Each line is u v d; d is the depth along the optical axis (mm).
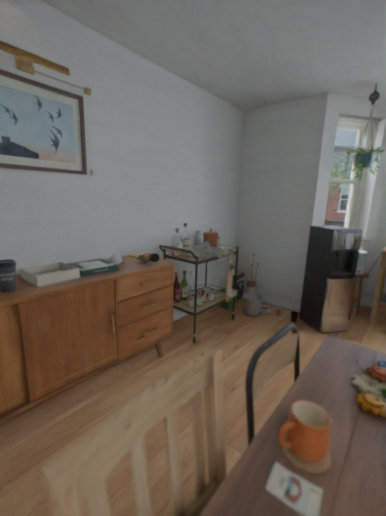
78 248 1910
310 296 2770
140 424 481
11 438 1414
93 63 1775
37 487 1183
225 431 1486
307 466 544
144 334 1888
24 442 1392
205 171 2851
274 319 2926
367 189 3100
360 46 1862
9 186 1529
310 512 469
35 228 1670
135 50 1961
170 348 2309
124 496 1153
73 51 1671
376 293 2811
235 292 2658
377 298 2812
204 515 460
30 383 1367
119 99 1960
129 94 2015
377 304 2821
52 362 1439
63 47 1625
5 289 1313
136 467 482
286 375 1981
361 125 2867
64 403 1657
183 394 570
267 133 3076
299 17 1581
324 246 2557
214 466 671
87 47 1730
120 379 1893
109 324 1687
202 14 1569
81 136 1776
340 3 1474
